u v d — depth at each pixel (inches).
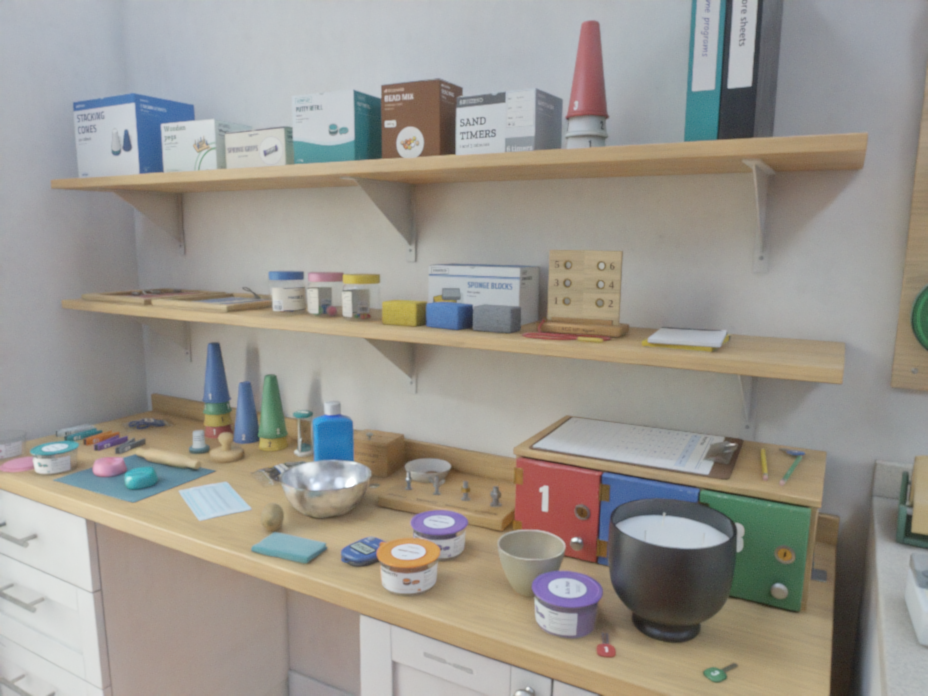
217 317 57.68
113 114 63.44
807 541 36.64
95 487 55.19
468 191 56.18
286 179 54.29
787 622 36.65
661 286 49.66
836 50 42.21
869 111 41.85
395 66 57.79
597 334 45.68
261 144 57.03
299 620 73.86
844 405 44.96
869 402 44.21
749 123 36.14
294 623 74.32
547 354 43.33
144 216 76.48
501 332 47.12
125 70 74.48
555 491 43.57
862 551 45.71
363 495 50.73
